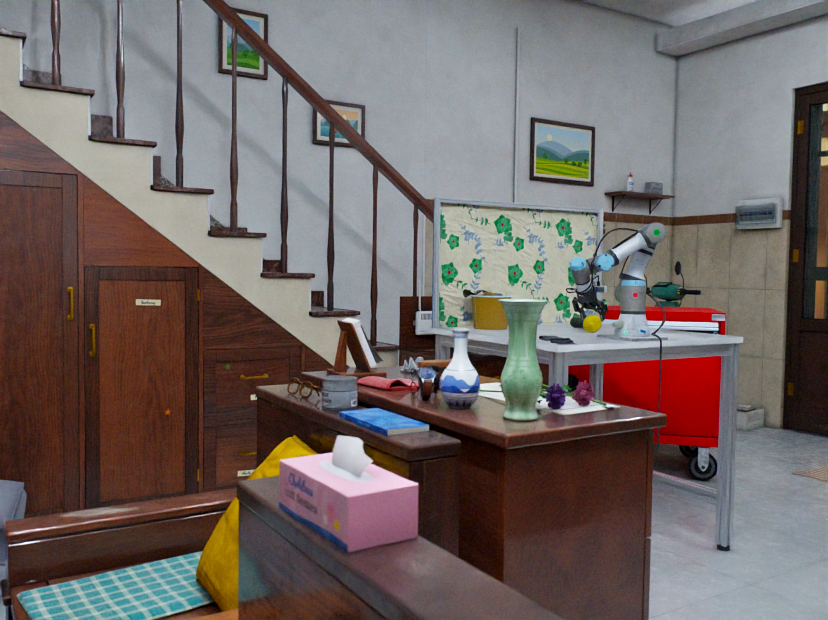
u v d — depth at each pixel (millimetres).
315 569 892
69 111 2961
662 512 3474
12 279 2887
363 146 3667
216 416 3329
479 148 5126
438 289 3195
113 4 3861
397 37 4746
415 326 3803
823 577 2749
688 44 5790
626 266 5926
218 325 3315
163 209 3168
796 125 5309
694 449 4507
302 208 4462
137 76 3939
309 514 921
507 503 1402
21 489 2730
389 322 4813
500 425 1459
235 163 3350
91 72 3822
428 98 4892
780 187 5381
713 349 2915
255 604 1070
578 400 1666
